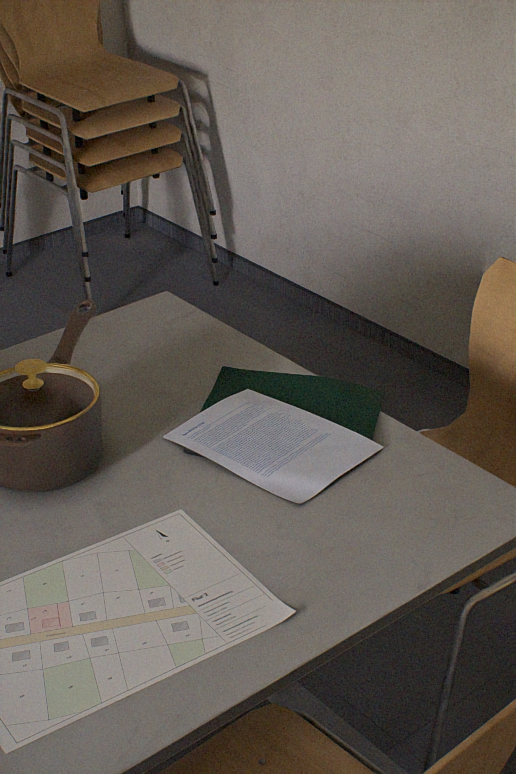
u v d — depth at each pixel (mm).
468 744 1350
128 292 4211
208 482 1928
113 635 1628
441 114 3338
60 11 4026
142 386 2189
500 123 3186
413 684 2575
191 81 4188
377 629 1656
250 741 1843
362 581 1714
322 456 1970
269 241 4146
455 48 3220
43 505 1884
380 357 3784
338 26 3536
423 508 1858
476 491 1893
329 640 1612
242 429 2043
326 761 1806
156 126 4037
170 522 1840
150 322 2401
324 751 1823
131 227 4697
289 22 3696
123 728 1486
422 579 1715
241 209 4211
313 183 3862
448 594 2820
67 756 1449
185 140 4047
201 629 1635
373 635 2707
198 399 2146
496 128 3202
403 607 1677
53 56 4029
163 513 1860
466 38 3180
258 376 2210
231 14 3899
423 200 3503
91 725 1491
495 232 3328
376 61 3464
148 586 1713
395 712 2508
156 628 1638
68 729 1486
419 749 2421
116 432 2059
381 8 3380
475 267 3431
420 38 3305
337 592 1695
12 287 4263
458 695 2545
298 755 1817
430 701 2532
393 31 3374
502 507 1856
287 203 4000
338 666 2626
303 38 3671
